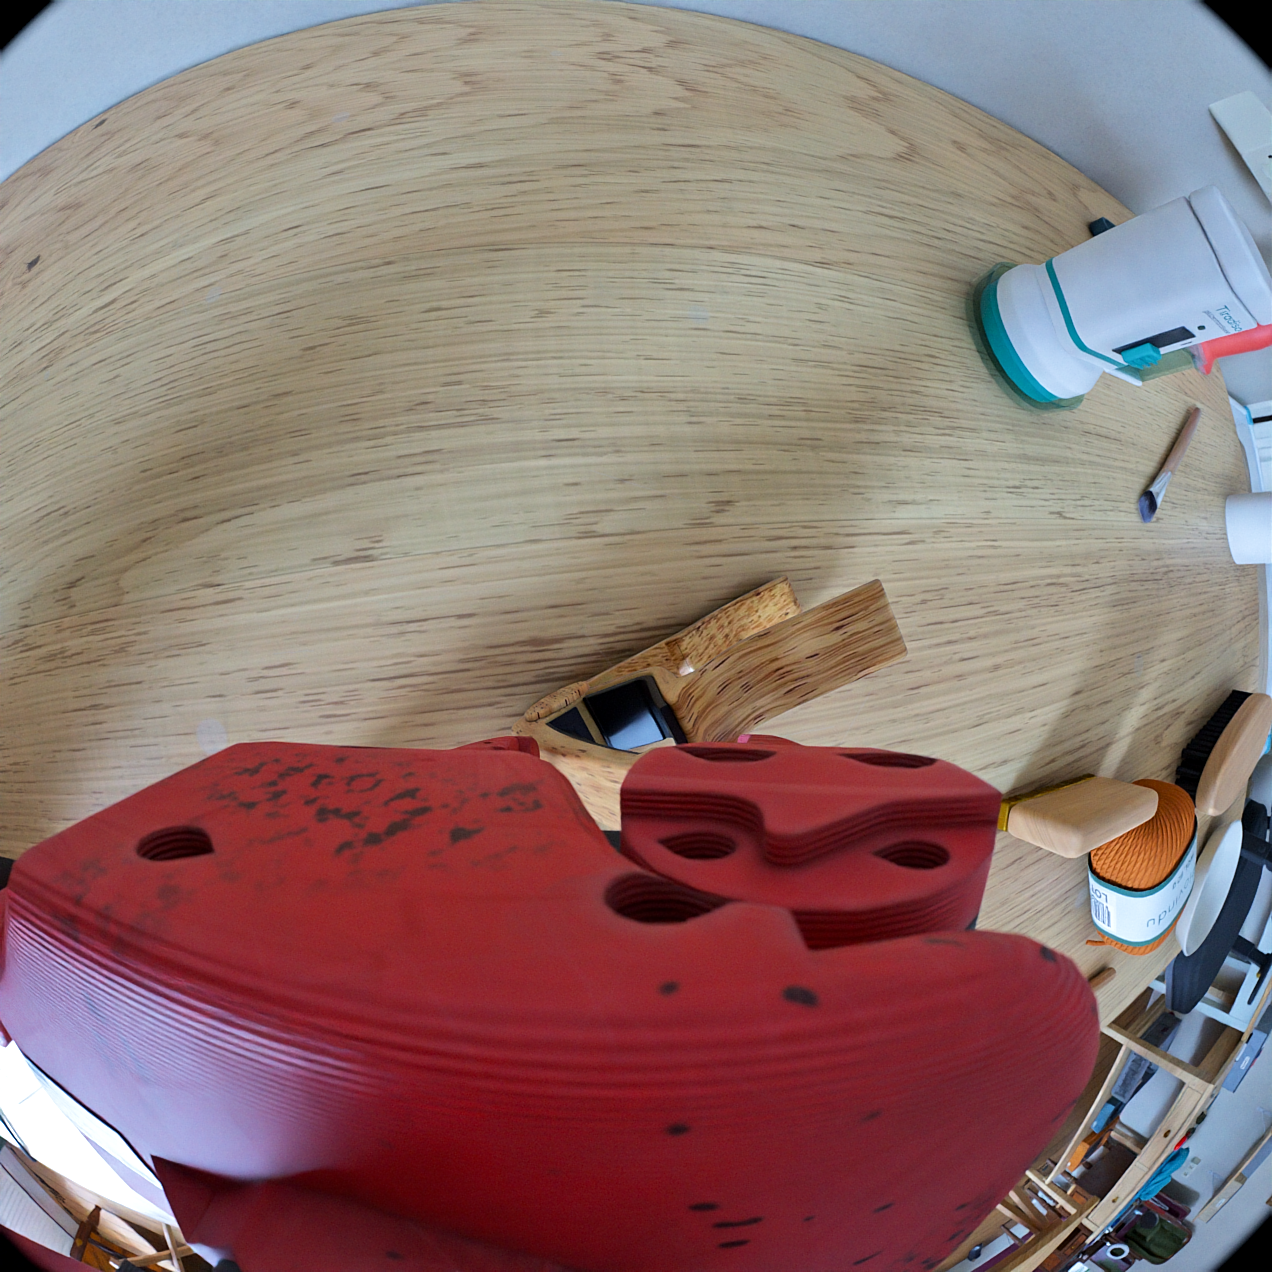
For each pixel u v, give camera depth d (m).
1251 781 1.204
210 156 0.121
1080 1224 1.030
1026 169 0.205
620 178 0.157
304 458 0.143
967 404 0.189
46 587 0.122
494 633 0.157
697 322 0.165
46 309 0.110
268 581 0.142
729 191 0.166
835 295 0.175
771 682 0.114
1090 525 0.209
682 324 0.164
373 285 0.143
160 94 0.105
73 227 0.107
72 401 0.120
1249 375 0.478
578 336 0.158
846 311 0.176
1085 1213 0.437
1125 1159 1.192
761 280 0.169
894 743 0.186
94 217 0.110
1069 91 0.153
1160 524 0.227
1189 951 0.253
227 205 0.127
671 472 0.165
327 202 0.137
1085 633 0.209
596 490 0.161
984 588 0.193
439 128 0.142
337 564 0.147
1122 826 0.163
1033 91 0.171
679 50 0.158
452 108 0.142
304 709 0.146
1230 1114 0.691
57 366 0.116
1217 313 0.089
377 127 0.137
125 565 0.131
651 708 0.133
